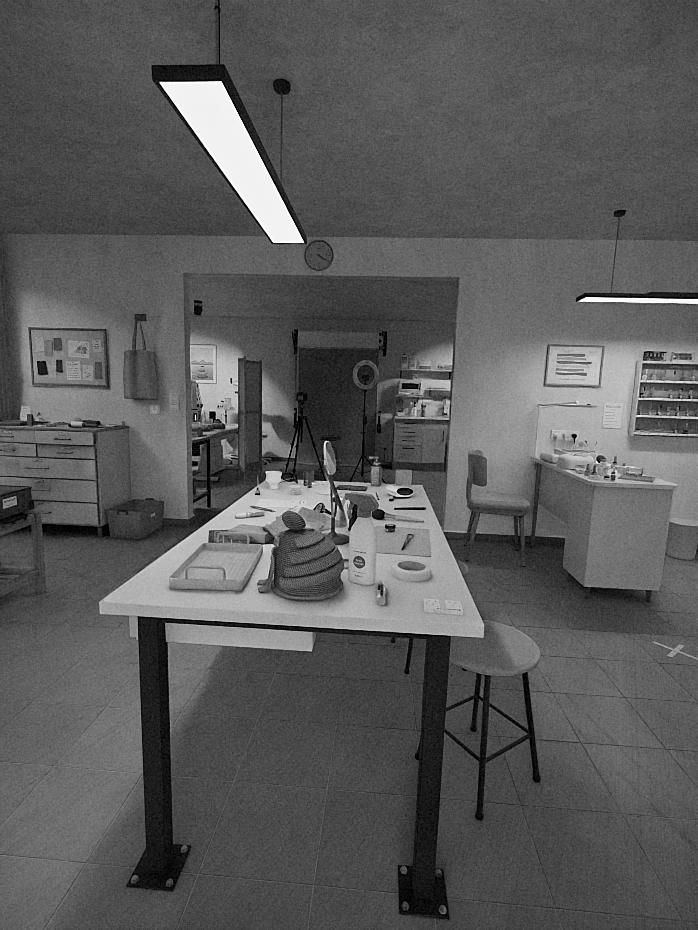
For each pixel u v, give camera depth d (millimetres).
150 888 1188
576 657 2330
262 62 1857
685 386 3868
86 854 1274
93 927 1103
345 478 7073
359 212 3356
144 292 4068
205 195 3145
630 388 3911
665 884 1242
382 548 1489
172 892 1185
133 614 1066
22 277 4121
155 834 1206
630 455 3988
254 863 1264
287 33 1703
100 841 1314
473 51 1763
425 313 7351
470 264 3856
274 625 1106
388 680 2094
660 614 2834
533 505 4105
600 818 1433
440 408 8317
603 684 2115
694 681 2159
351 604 1092
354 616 1034
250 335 8366
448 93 2011
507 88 1967
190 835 1338
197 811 1415
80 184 3034
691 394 3838
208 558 1350
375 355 8014
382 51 1777
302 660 2229
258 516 1829
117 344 4149
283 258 3949
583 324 3864
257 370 6855
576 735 1789
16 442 3841
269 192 1690
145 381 4117
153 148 2550
